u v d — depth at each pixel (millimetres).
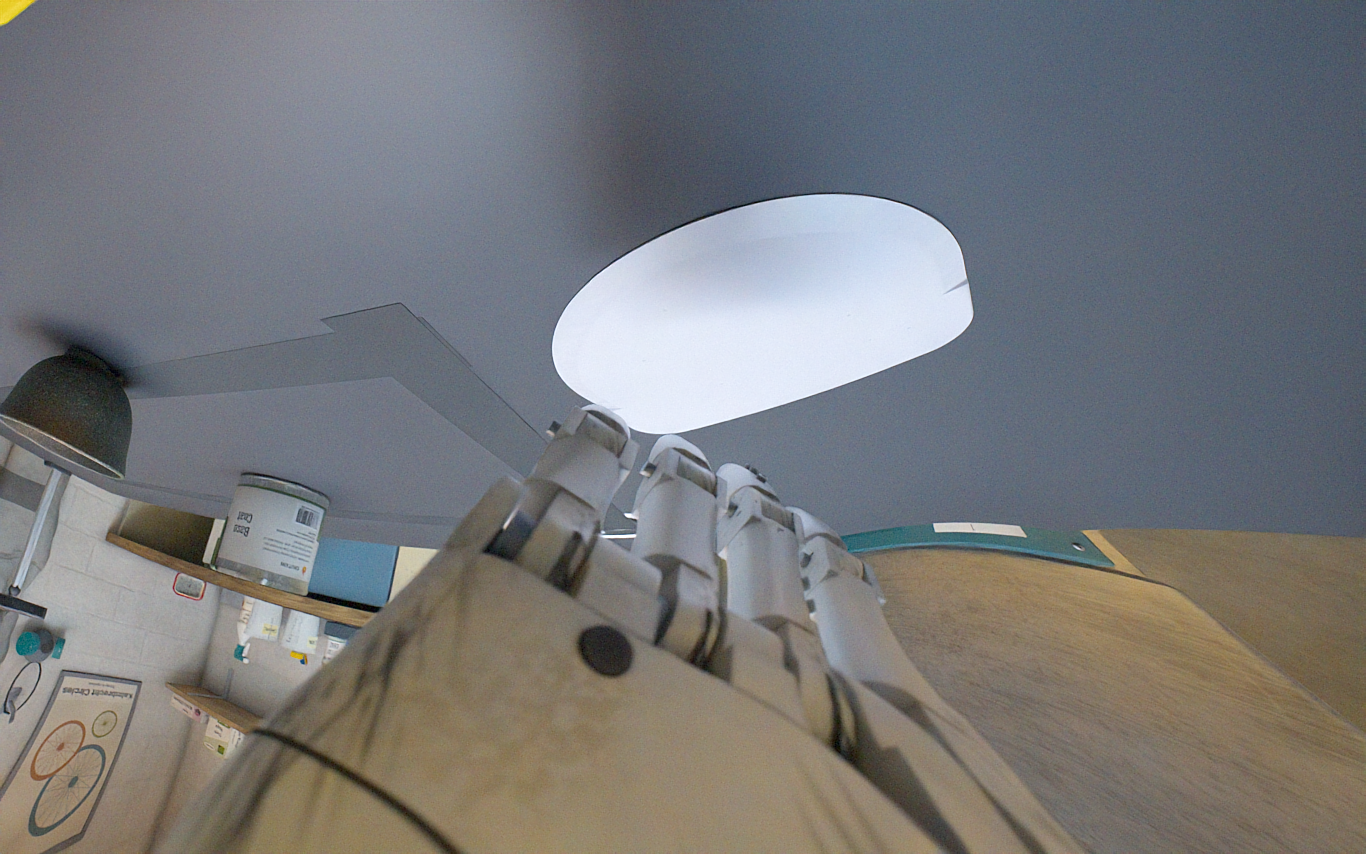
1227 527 242
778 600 59
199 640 1761
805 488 286
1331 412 142
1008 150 84
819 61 84
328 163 131
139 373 293
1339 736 450
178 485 655
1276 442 161
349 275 170
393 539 645
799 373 169
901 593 581
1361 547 723
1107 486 227
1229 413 150
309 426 307
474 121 114
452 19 95
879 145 94
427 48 101
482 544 51
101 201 160
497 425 253
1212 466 185
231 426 342
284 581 407
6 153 146
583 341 174
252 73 112
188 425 367
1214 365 130
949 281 117
